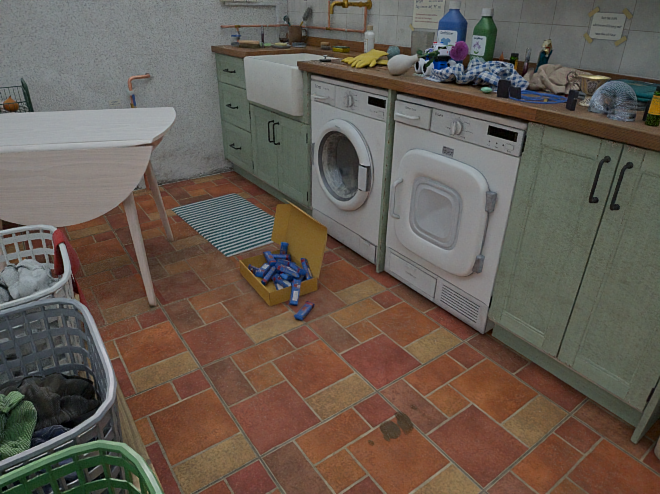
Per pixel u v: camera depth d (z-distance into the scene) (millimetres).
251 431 1385
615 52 1631
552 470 1275
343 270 2237
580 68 1746
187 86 3073
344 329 1834
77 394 886
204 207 2873
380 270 2223
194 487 1215
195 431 1379
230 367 1629
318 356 1689
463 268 1726
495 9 1972
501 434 1386
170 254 2347
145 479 569
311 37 3102
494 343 1768
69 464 604
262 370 1619
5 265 1785
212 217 2743
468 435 1383
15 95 2517
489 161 1552
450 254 1762
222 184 3259
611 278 1295
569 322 1437
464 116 1582
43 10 2440
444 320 1894
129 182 1686
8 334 923
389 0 2457
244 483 1230
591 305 1361
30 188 1627
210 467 1271
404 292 2075
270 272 2104
